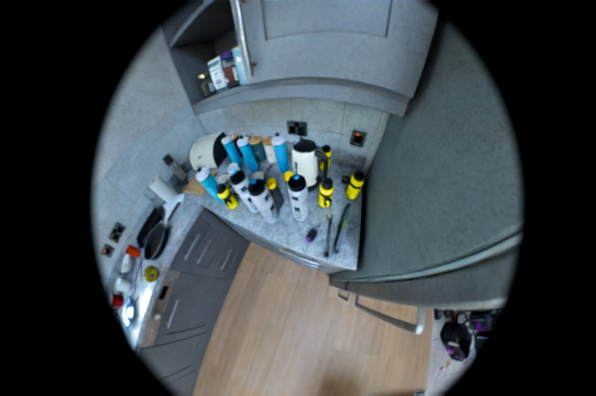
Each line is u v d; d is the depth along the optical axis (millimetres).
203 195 635
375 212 438
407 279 176
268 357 704
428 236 151
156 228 454
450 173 117
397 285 195
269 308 979
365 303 976
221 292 879
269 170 732
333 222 522
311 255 445
